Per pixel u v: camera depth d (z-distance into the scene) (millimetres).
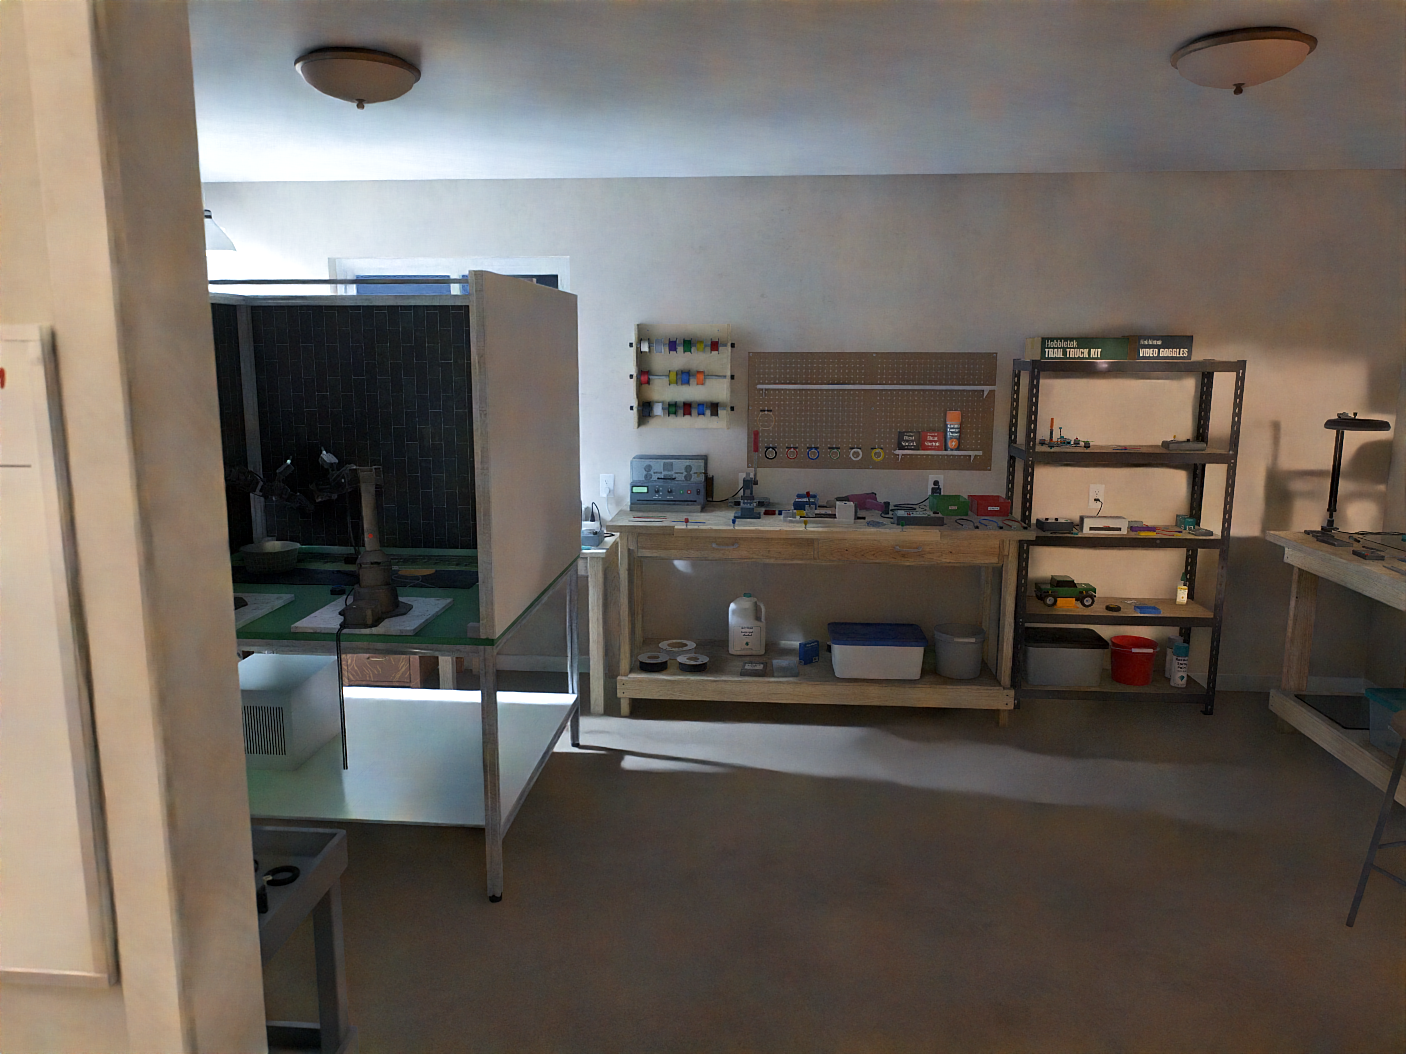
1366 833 3460
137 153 833
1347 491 4715
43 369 827
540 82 3055
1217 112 3419
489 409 2756
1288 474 4724
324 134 3806
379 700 4075
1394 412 4639
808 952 2770
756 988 2613
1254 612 4845
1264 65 2552
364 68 2709
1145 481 4782
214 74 2975
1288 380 4653
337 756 3515
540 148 4062
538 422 3322
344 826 3493
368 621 2902
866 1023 2478
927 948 2789
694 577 5040
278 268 4947
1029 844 3378
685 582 5048
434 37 2616
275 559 3643
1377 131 3709
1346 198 4503
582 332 4879
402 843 3374
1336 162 4321
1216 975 2672
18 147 813
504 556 2934
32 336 823
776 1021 2485
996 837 3425
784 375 4811
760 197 4706
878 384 4783
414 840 3394
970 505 4647
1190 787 3821
